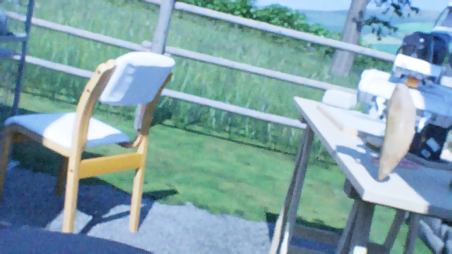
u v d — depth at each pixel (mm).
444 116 1095
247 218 3008
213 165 3920
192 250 2446
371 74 1170
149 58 2106
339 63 16010
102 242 820
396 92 1068
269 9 31746
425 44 1139
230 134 4980
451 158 1660
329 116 1853
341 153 1329
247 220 2985
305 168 2106
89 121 2099
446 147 1785
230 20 4369
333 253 2804
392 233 2317
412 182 1192
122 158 2320
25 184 2751
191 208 2966
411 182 1190
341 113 1959
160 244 2430
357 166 1223
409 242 2114
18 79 2879
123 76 2054
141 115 2387
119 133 2430
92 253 778
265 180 3850
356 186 1098
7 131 2302
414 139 1521
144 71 2109
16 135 2360
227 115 5536
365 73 1194
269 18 31990
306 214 3316
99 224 2487
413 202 1038
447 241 3015
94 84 2006
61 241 792
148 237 2472
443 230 3132
